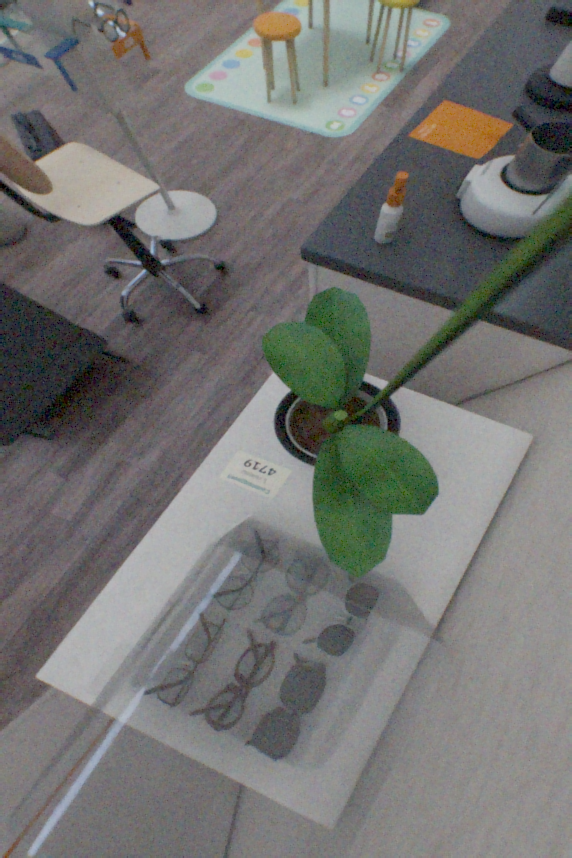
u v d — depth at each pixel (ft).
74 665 1.050
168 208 4.832
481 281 1.323
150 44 6.168
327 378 0.745
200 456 4.038
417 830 0.745
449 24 6.373
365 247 1.366
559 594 0.790
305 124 5.608
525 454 1.290
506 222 1.278
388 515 0.648
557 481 1.036
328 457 0.745
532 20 1.787
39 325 2.968
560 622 0.745
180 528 1.165
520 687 0.735
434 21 6.396
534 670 0.731
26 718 1.651
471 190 1.289
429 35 6.278
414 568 1.133
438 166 1.492
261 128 5.582
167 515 1.177
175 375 4.331
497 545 1.104
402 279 1.325
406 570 1.132
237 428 1.267
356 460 0.679
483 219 1.311
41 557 3.713
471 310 0.216
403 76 5.955
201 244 4.913
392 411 0.879
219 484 1.208
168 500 3.892
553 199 1.224
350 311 0.783
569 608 0.746
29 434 3.773
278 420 0.865
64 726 1.679
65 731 1.658
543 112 1.592
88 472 3.977
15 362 2.980
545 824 0.553
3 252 4.854
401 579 1.124
